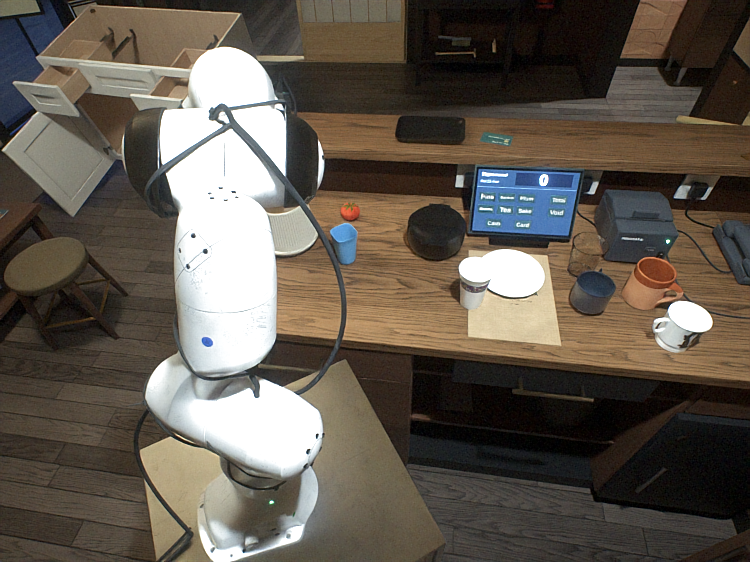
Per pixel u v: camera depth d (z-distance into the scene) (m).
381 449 0.900
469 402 1.562
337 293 1.181
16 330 2.321
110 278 2.310
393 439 1.481
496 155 1.242
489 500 1.665
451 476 1.729
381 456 0.890
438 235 1.171
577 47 3.909
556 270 1.195
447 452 1.710
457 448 1.718
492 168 1.201
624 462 1.390
